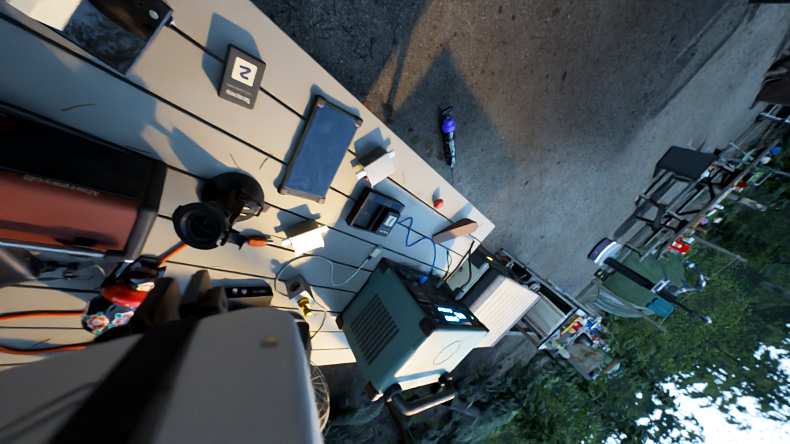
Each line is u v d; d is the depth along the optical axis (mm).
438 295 681
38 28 223
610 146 2733
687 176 3689
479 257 983
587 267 5685
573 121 2095
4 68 225
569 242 3926
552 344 2357
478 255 990
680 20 2066
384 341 555
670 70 2461
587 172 2807
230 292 455
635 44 1937
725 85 3539
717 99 3706
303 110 364
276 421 57
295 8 852
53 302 340
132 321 109
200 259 408
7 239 193
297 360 75
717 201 4058
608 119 2378
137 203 236
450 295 758
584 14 1509
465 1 1121
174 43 267
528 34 1388
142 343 75
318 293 594
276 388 65
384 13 990
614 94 2185
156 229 353
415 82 1212
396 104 1225
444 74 1266
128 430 50
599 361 2439
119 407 55
